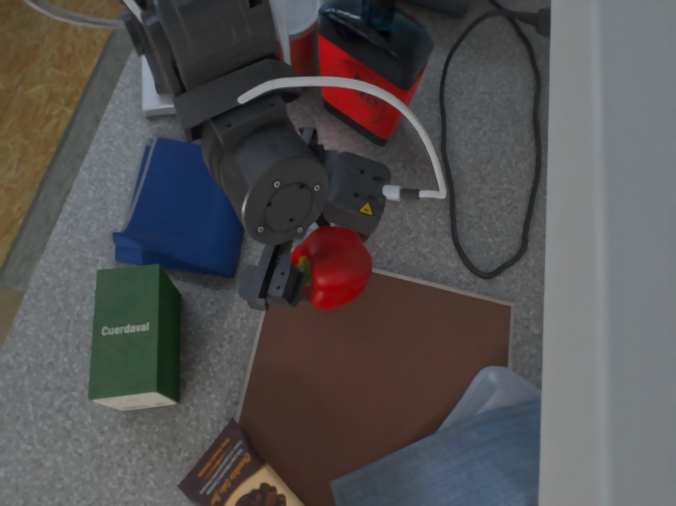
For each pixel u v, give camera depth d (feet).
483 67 2.275
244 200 0.911
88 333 1.719
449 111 2.171
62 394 1.641
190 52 0.876
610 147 0.294
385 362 1.739
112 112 2.053
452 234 1.937
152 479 1.568
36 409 1.619
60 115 5.463
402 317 1.803
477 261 1.918
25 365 1.667
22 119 5.413
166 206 1.886
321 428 1.645
